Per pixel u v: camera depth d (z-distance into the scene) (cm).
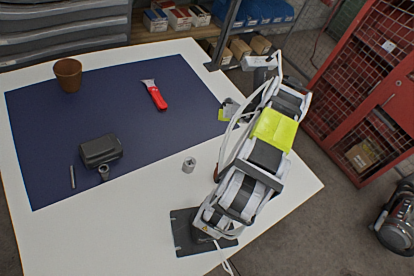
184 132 88.5
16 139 70.9
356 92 184.6
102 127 81.4
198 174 79.9
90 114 83.4
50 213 61.9
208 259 65.2
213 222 57.0
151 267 60.7
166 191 73.8
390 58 147.2
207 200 55.7
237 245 68.4
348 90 183.1
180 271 61.8
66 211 63.4
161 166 78.4
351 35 167.0
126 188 71.4
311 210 170.4
